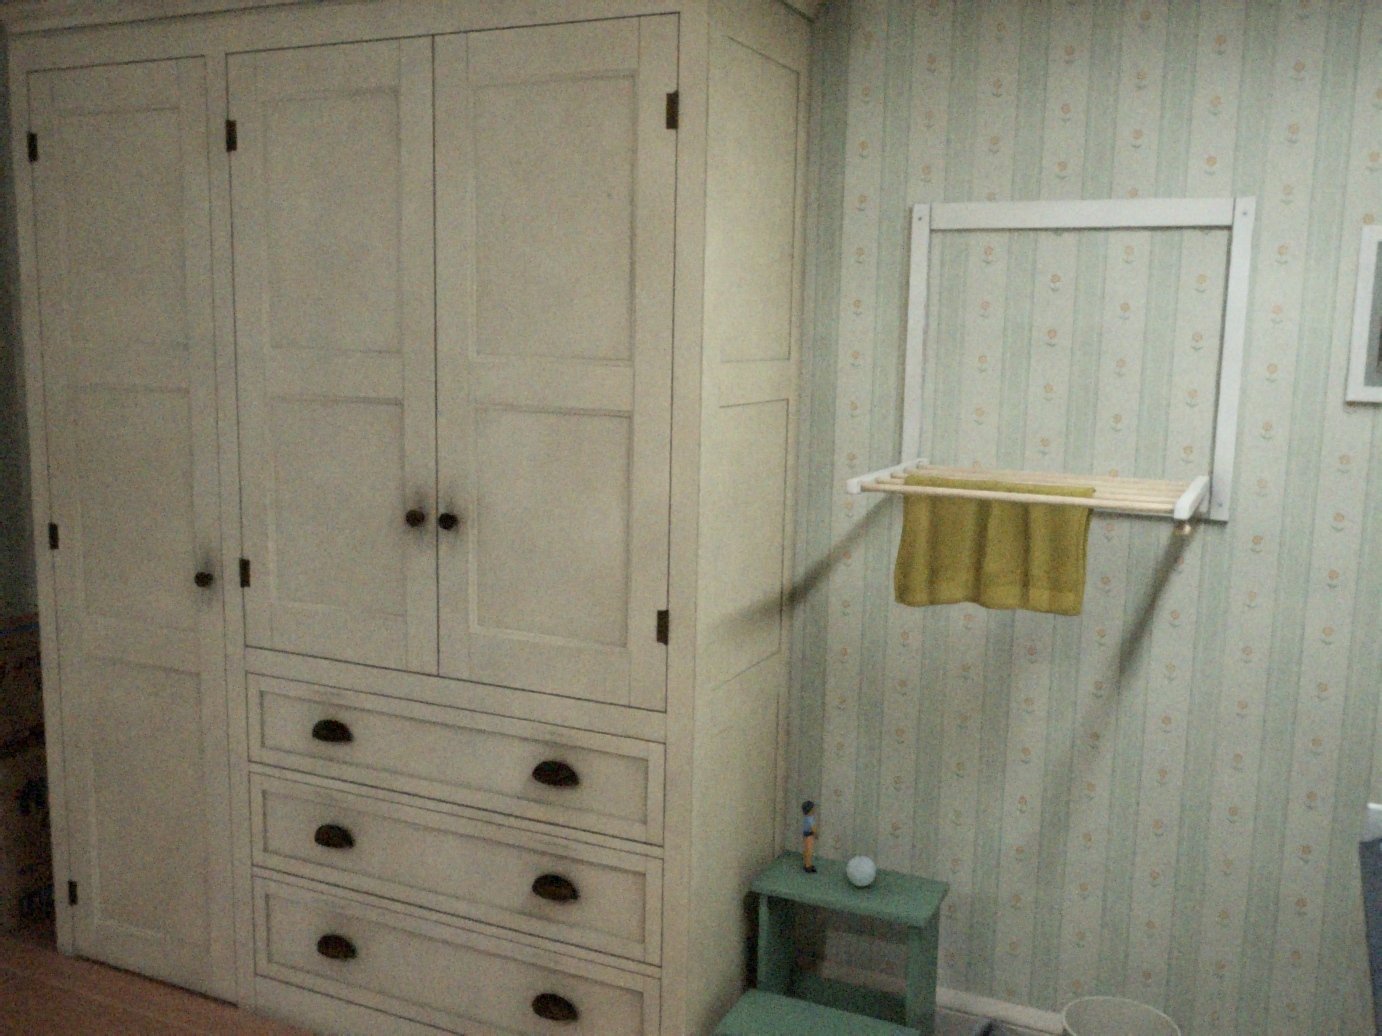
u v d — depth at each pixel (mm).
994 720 2652
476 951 2679
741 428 2473
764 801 2756
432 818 2674
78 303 2930
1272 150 2304
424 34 2440
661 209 2280
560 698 2501
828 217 2666
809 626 2800
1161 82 2367
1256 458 2380
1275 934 2473
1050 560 2178
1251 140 2317
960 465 2615
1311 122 2273
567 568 2468
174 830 3016
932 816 2736
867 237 2636
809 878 2657
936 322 2599
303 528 2733
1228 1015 2529
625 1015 2541
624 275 2337
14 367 3753
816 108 2647
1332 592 2355
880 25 2570
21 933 3334
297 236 2641
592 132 2328
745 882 2694
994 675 2640
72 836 3158
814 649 2802
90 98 2822
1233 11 2303
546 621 2503
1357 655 2350
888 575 2709
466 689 2594
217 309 2744
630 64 2270
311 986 2881
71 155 2880
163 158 2767
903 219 2600
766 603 2670
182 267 2783
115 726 3056
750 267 2447
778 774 2811
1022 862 2666
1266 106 2300
